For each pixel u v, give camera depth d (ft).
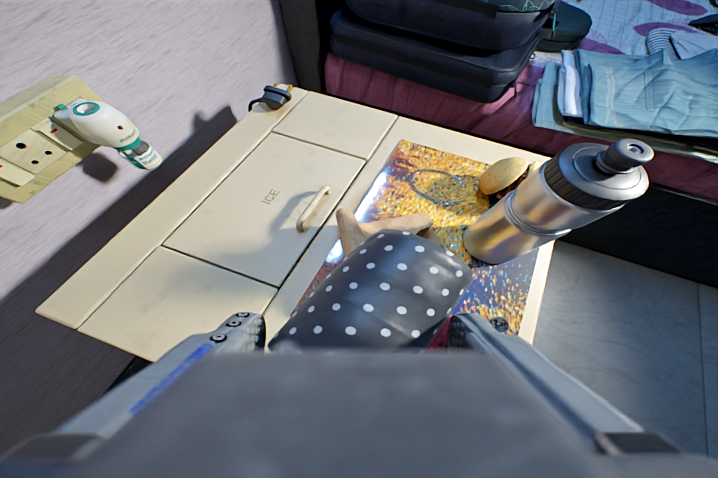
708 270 2.868
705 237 2.463
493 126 2.222
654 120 1.670
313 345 0.330
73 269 1.493
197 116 1.744
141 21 1.248
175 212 1.245
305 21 1.894
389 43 1.856
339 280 0.378
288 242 1.208
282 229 1.236
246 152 1.427
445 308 0.378
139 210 1.685
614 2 2.813
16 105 0.983
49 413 1.785
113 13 1.149
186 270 1.126
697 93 1.710
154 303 1.061
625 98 1.753
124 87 1.309
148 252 1.156
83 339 1.755
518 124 2.131
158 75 1.421
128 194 1.575
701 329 2.930
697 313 3.008
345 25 1.882
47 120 1.036
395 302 0.346
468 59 1.765
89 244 1.508
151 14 1.270
